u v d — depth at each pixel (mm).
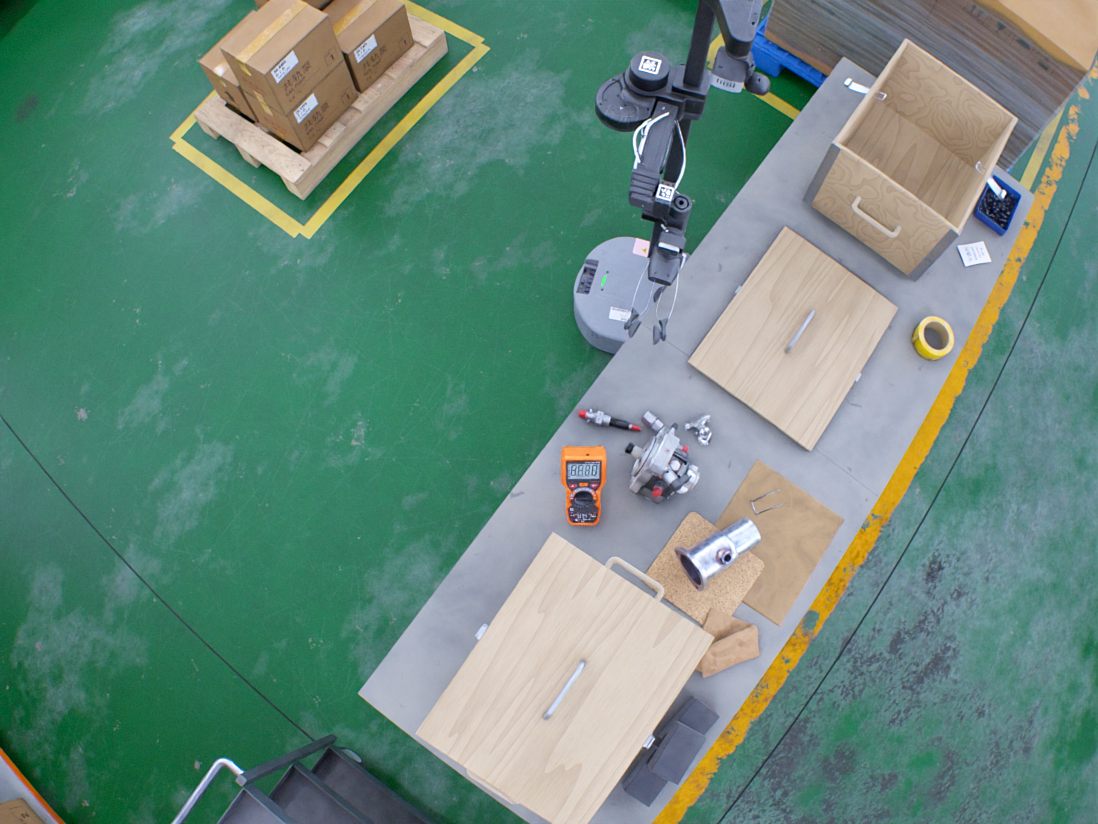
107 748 2303
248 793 1555
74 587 2427
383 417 2558
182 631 2401
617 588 1504
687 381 1958
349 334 2620
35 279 2688
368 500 2500
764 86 1385
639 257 2503
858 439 1925
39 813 2107
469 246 2686
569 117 2801
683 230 1691
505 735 1443
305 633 2407
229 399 2573
